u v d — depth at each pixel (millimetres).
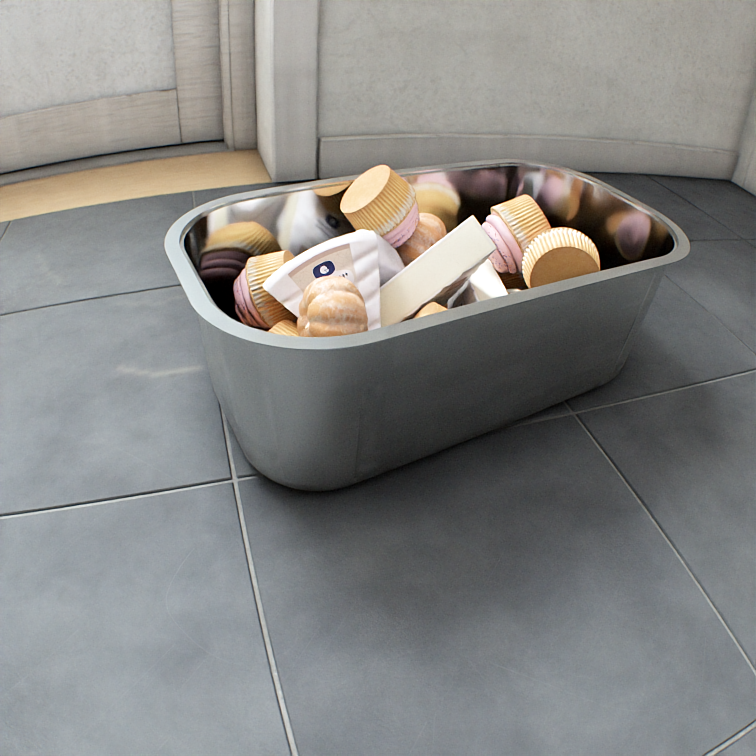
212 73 948
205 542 377
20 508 384
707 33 890
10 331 553
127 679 297
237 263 472
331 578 362
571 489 427
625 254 520
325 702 298
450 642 330
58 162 970
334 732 285
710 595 352
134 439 446
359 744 280
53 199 836
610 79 918
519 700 301
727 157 1093
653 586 360
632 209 498
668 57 911
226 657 315
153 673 302
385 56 801
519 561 377
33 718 268
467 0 770
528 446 462
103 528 378
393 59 808
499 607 349
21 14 765
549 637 333
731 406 512
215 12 875
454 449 456
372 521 399
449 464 443
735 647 318
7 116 868
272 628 332
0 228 755
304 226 485
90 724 272
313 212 481
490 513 408
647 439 473
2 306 590
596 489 428
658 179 1057
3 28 768
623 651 323
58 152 944
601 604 350
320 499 412
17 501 388
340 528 393
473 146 931
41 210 802
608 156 1015
